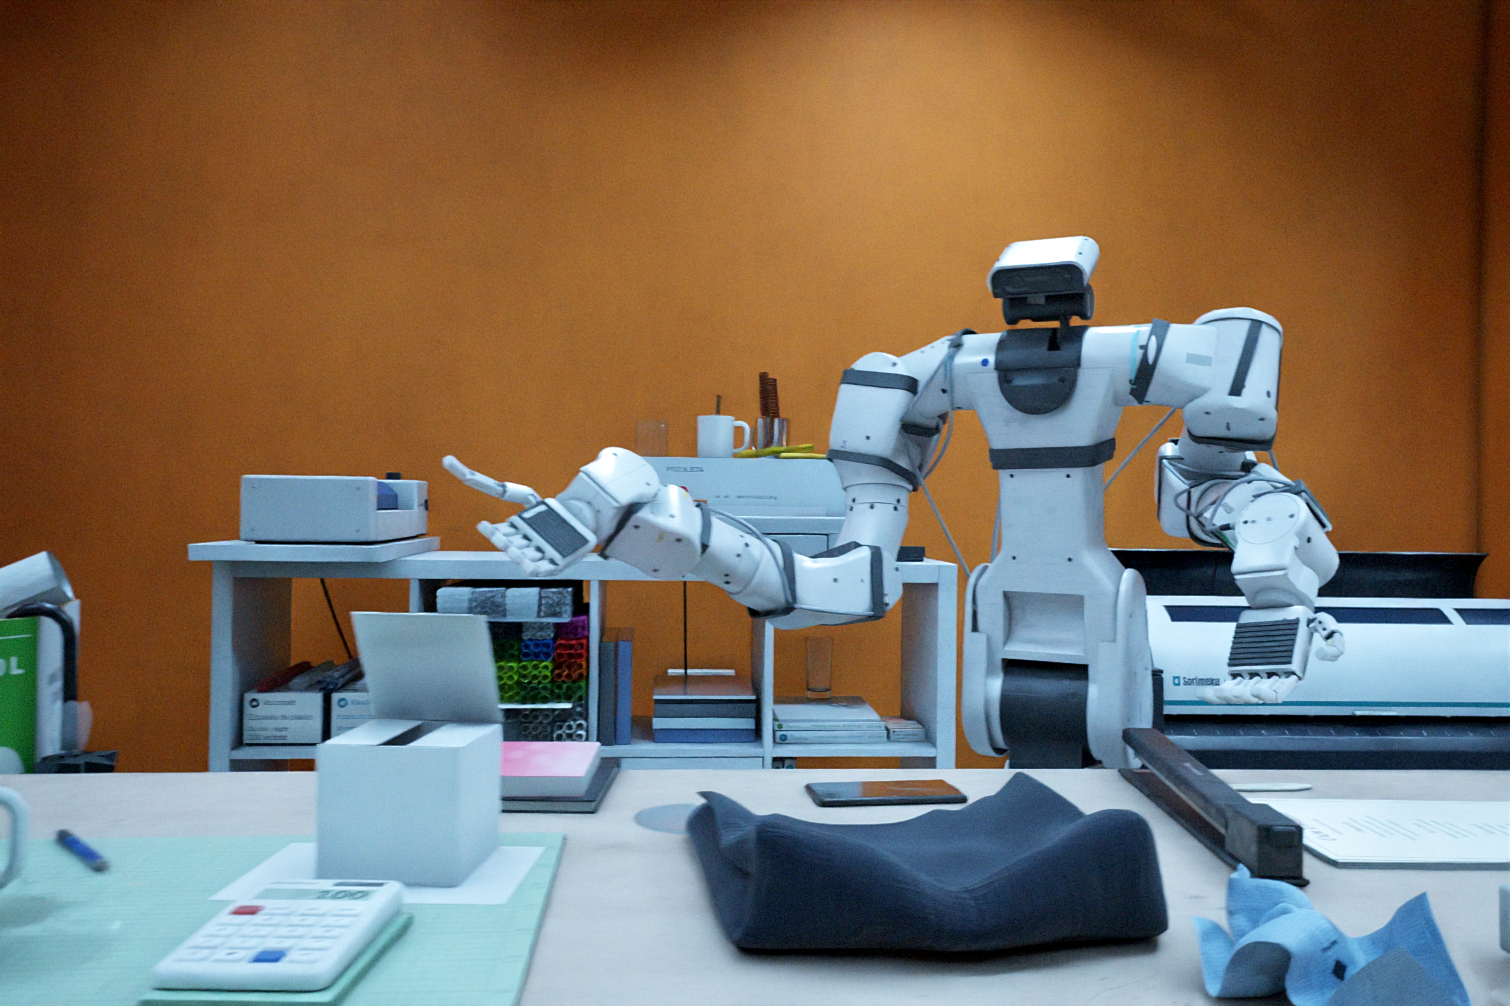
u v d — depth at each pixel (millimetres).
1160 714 2324
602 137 3124
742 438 3149
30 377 3022
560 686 2523
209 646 3051
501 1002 721
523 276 3109
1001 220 3199
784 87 3158
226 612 2452
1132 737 1335
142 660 3040
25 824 870
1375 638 2450
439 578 2483
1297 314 3256
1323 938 724
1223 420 1537
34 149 3024
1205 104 3239
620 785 1288
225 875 956
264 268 3063
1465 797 1300
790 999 742
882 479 1690
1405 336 3278
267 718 2497
